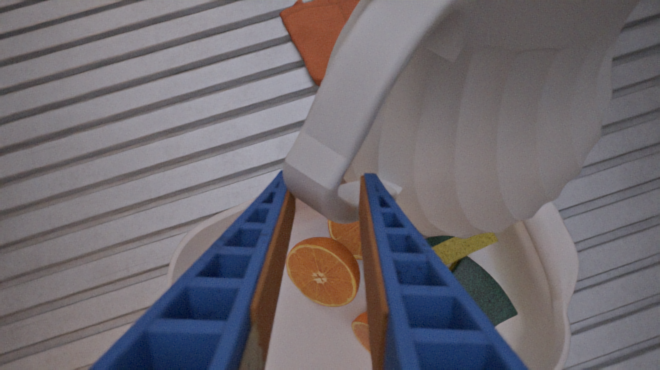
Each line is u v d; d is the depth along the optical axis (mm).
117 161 474
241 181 468
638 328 428
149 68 501
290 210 127
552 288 371
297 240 444
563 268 367
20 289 442
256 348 75
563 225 373
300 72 498
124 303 438
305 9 497
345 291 395
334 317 426
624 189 463
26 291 442
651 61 498
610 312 444
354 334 422
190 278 79
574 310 433
